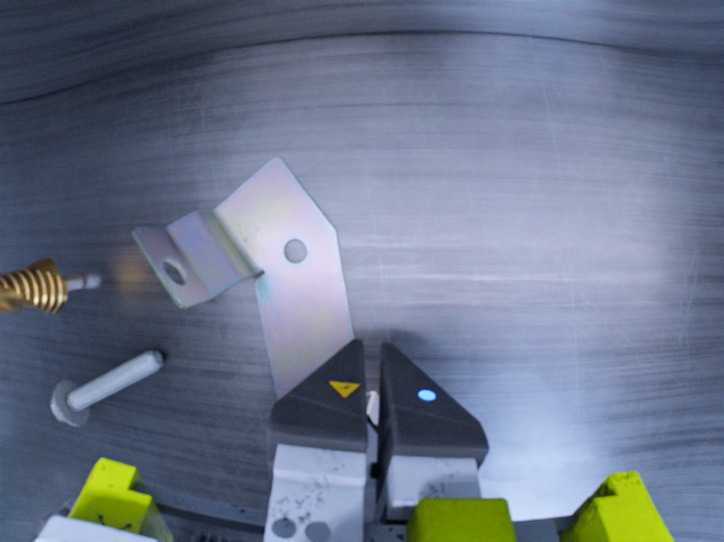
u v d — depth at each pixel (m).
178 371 0.209
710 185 0.169
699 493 0.181
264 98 0.192
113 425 0.219
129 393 0.215
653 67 0.167
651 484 0.184
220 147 0.197
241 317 0.202
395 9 0.158
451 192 0.186
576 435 0.187
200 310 0.204
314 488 0.098
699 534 0.182
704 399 0.177
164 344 0.209
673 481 0.182
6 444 0.236
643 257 0.177
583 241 0.180
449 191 0.186
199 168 0.199
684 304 0.175
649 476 0.184
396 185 0.188
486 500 0.090
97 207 0.208
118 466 0.101
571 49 0.173
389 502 0.100
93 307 0.213
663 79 0.167
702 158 0.168
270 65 0.190
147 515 0.092
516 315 0.187
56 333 0.219
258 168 0.195
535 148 0.180
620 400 0.183
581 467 0.188
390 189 0.189
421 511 0.087
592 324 0.182
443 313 0.190
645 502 0.093
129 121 0.202
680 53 0.163
